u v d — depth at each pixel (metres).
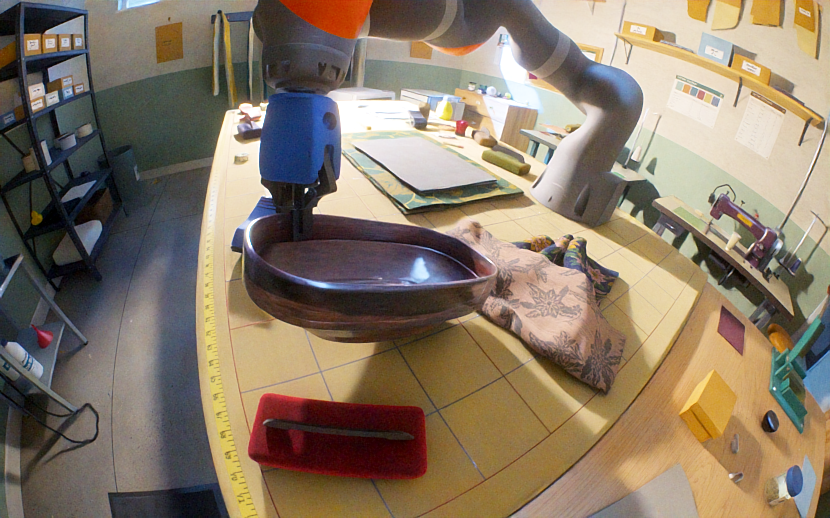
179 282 1.436
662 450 0.250
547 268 0.480
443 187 0.706
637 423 0.293
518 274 0.476
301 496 0.201
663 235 1.853
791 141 0.716
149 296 1.305
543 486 0.225
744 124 1.021
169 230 1.802
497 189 0.771
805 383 0.839
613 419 0.288
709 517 0.132
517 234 0.626
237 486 0.193
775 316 0.983
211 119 2.487
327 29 0.236
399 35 0.369
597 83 0.542
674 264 0.621
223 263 0.446
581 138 0.639
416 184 0.698
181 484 0.633
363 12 0.256
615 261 0.590
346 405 0.260
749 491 0.129
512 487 0.225
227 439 0.232
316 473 0.214
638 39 1.346
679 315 0.456
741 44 0.775
